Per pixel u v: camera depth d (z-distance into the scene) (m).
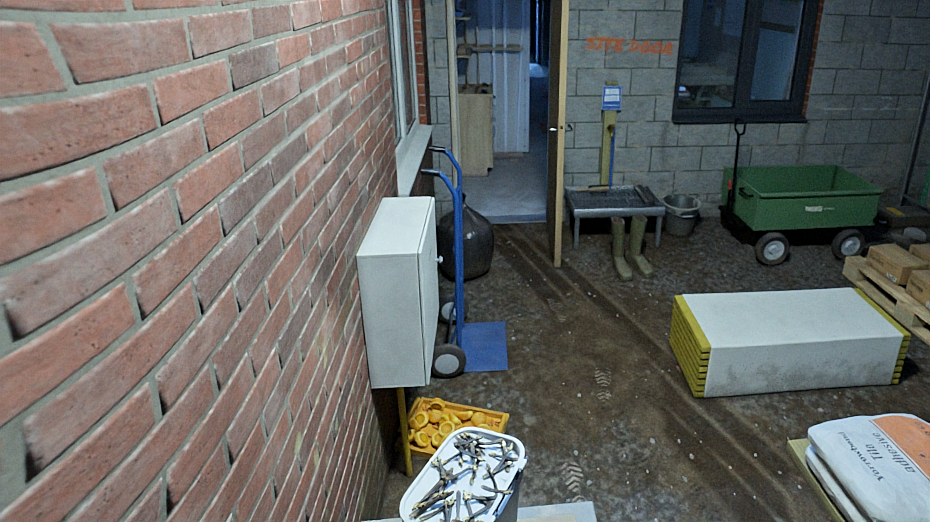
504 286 3.529
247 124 0.954
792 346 2.548
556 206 3.610
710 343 2.532
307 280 1.265
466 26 5.594
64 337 0.555
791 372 2.600
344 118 1.629
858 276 3.620
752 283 3.633
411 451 2.242
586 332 3.088
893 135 4.624
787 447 2.294
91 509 0.627
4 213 0.500
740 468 2.210
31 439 0.554
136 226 0.635
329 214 1.460
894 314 3.252
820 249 4.118
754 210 3.793
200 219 0.783
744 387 2.603
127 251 0.620
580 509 1.356
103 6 0.596
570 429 2.411
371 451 1.871
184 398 0.735
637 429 2.416
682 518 1.993
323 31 1.419
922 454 2.003
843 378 2.645
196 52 0.775
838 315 2.748
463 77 5.913
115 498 0.651
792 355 2.566
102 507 0.639
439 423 2.370
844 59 4.345
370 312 1.803
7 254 0.504
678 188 4.534
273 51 1.076
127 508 0.670
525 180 5.406
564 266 3.789
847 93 4.443
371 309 1.800
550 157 4.032
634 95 4.230
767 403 2.571
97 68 0.582
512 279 3.612
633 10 4.019
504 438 1.160
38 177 0.524
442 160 4.208
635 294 3.474
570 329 3.111
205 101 0.803
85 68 0.568
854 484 1.896
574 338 3.034
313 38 1.334
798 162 4.589
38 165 0.520
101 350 0.594
